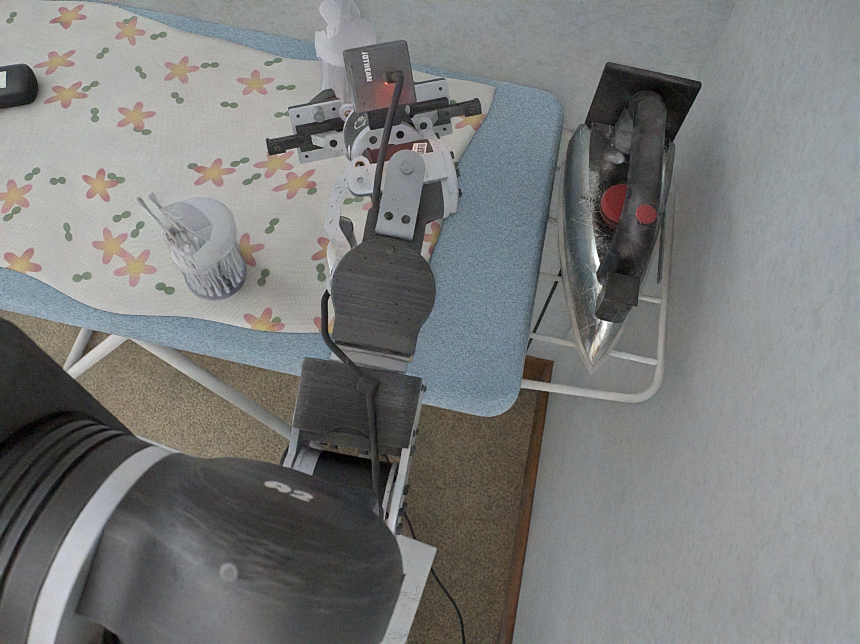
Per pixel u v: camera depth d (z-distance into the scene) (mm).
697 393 655
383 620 277
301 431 501
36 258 691
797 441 457
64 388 301
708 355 649
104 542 261
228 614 244
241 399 1246
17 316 1622
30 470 273
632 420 850
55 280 683
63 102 777
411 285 489
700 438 624
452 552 1465
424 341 684
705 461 602
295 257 713
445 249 730
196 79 803
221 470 291
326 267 710
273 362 670
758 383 533
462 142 790
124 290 683
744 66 718
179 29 836
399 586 287
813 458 434
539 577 1200
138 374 1580
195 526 253
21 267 686
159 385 1575
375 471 472
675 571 613
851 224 448
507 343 689
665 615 613
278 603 246
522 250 736
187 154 758
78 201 723
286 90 805
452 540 1474
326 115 624
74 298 676
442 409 1597
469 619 1410
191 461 297
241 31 841
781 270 535
